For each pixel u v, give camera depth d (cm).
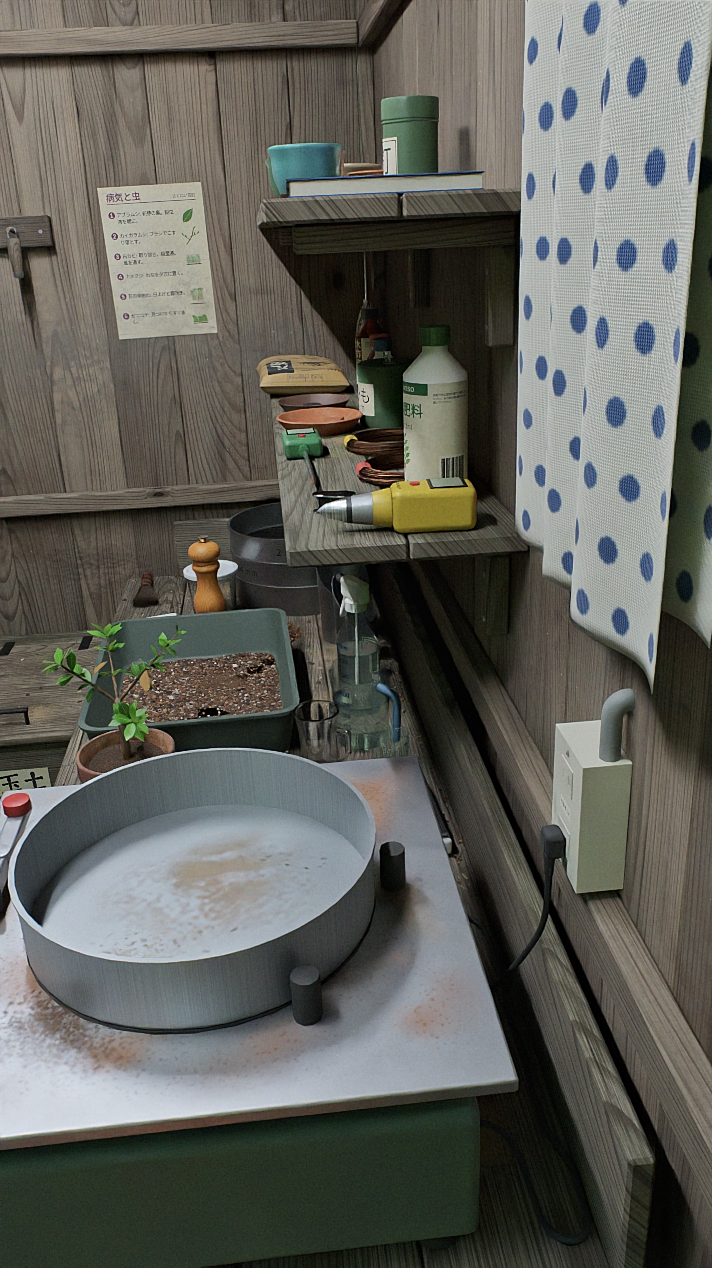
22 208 198.2
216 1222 70.3
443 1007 71.4
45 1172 66.9
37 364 209.6
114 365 211.4
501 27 98.6
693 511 51.4
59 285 204.3
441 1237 74.9
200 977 68.4
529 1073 89.8
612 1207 72.0
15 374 210.1
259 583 198.9
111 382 212.8
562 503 67.5
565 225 60.8
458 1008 71.3
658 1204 78.5
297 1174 69.2
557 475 67.2
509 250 98.6
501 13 98.2
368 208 88.6
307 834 91.6
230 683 170.1
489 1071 65.9
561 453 66.3
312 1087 65.3
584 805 77.6
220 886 84.9
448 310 137.3
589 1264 73.8
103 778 90.9
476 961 75.7
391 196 88.5
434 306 148.1
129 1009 69.8
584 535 59.8
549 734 100.7
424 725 153.2
